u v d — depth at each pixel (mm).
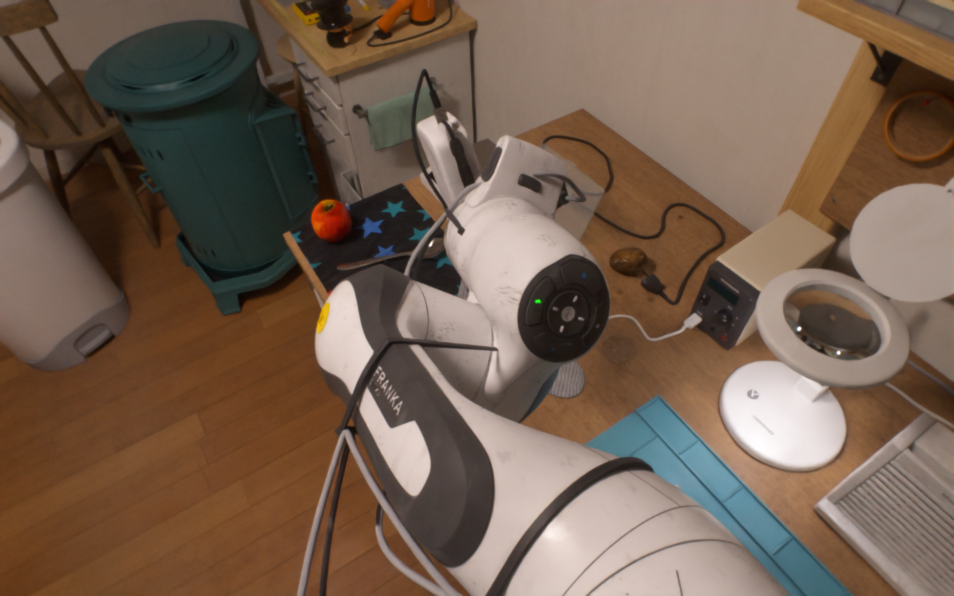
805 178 892
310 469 1549
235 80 1419
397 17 1487
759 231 844
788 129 923
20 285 1528
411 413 296
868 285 586
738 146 1021
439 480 262
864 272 573
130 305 1924
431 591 267
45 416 1665
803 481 741
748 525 706
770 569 673
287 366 1758
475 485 252
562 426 799
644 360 863
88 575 1386
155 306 1918
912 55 537
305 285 1960
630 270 958
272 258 1858
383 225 1056
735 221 1044
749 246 825
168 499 1503
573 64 1305
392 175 1775
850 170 811
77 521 1470
